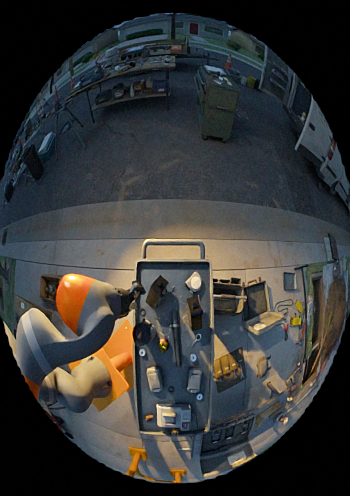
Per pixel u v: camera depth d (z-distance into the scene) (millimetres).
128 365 1478
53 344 236
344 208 2375
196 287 892
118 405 1331
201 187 2091
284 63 1050
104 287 421
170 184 2095
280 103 3376
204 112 1880
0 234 1919
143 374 791
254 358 1500
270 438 965
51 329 252
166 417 655
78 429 1054
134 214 1975
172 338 854
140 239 1883
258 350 1524
